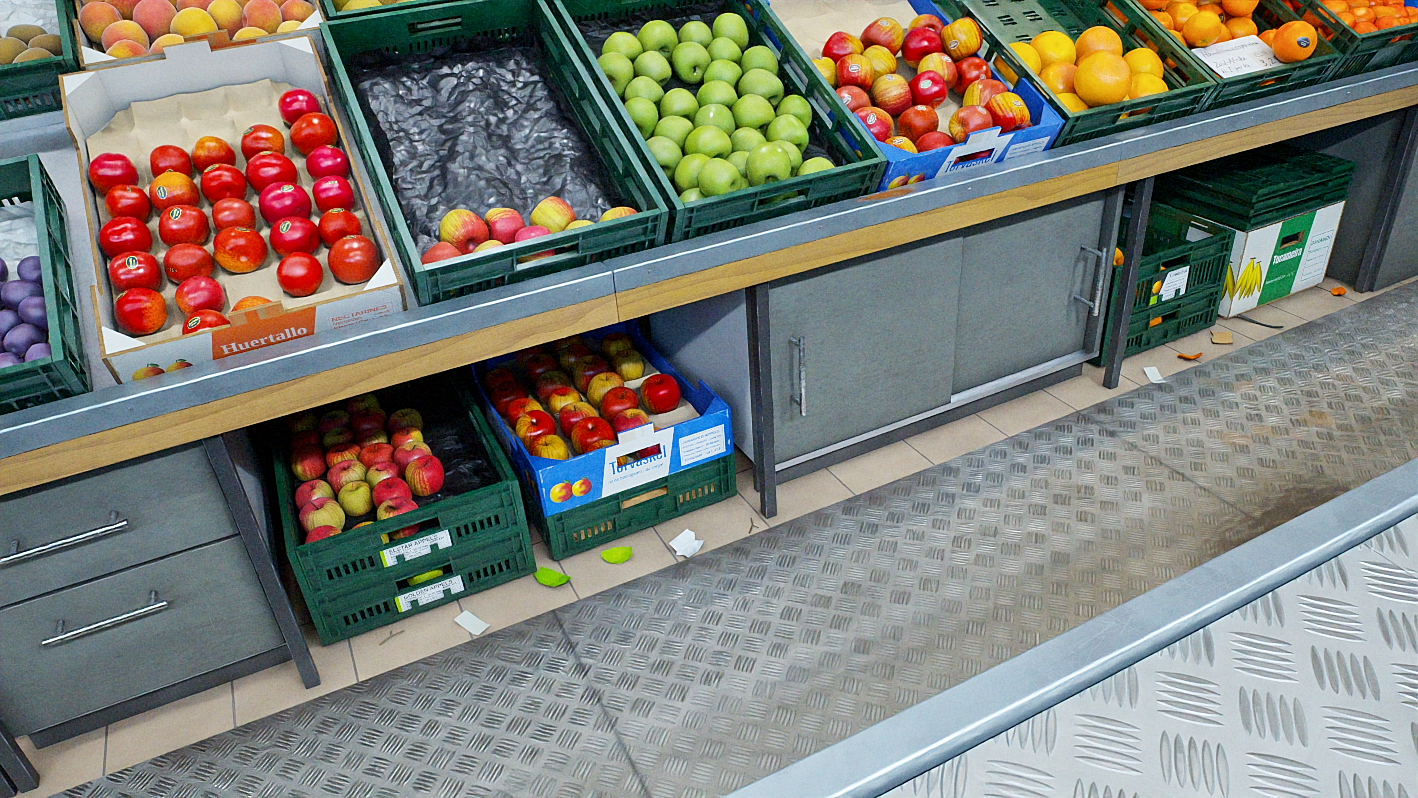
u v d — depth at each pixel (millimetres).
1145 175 1889
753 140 1641
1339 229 2539
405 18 1661
